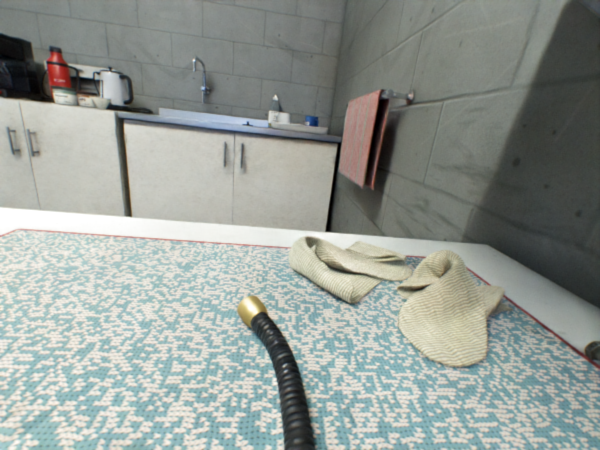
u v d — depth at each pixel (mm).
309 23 1881
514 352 221
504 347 225
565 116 373
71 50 1826
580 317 283
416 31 822
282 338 185
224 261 311
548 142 393
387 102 860
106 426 137
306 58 1948
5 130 1451
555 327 261
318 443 140
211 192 1676
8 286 229
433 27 728
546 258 383
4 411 138
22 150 1488
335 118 1936
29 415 138
